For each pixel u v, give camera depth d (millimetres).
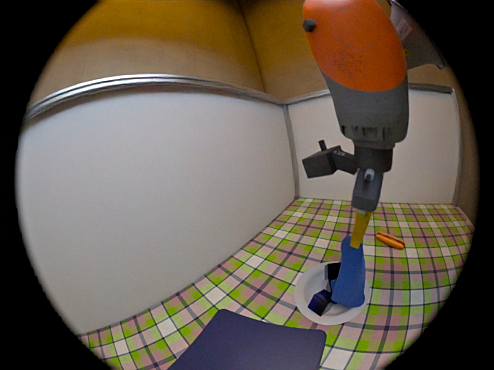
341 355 80
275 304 297
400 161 482
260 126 696
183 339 182
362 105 93
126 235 273
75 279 105
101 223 220
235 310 294
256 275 427
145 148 320
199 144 452
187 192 424
